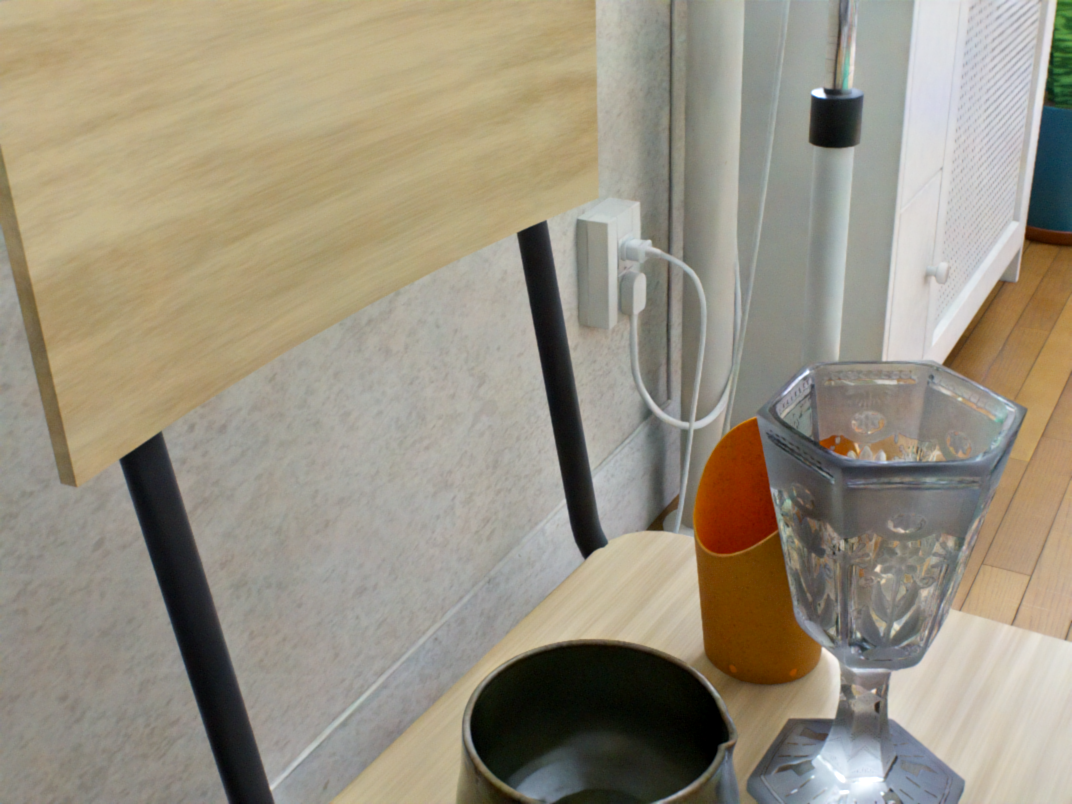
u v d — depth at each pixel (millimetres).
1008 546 1606
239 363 556
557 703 604
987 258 2114
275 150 551
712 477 697
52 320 457
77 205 459
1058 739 640
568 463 786
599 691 602
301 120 561
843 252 1096
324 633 1098
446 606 1271
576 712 609
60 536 822
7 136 426
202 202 518
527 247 738
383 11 591
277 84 544
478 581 1319
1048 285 2344
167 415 521
